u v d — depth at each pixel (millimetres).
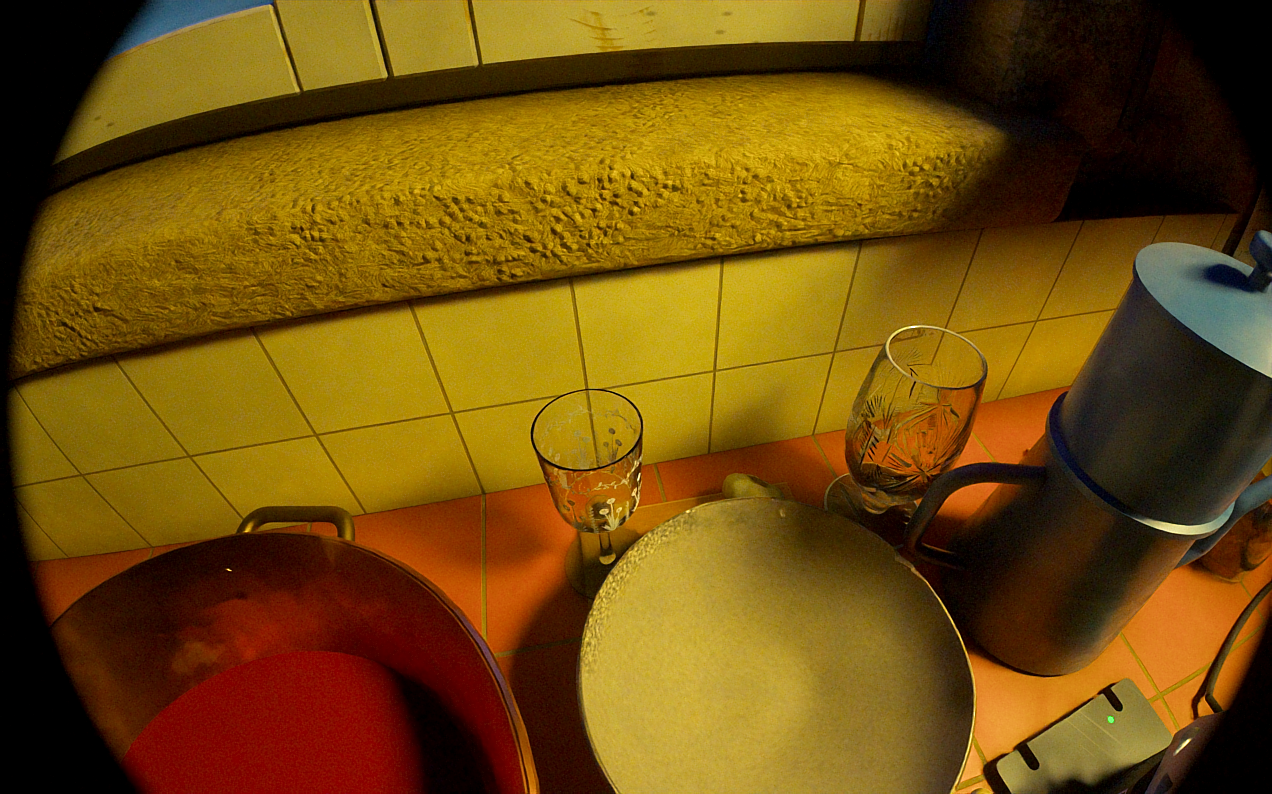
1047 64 351
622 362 409
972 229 392
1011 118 362
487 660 259
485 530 452
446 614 278
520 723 239
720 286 381
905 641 330
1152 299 220
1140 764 287
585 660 308
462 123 363
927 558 373
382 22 331
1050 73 357
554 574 423
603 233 326
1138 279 231
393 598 306
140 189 323
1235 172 445
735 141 322
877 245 385
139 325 294
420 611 296
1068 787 293
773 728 335
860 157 325
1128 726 314
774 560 382
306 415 381
